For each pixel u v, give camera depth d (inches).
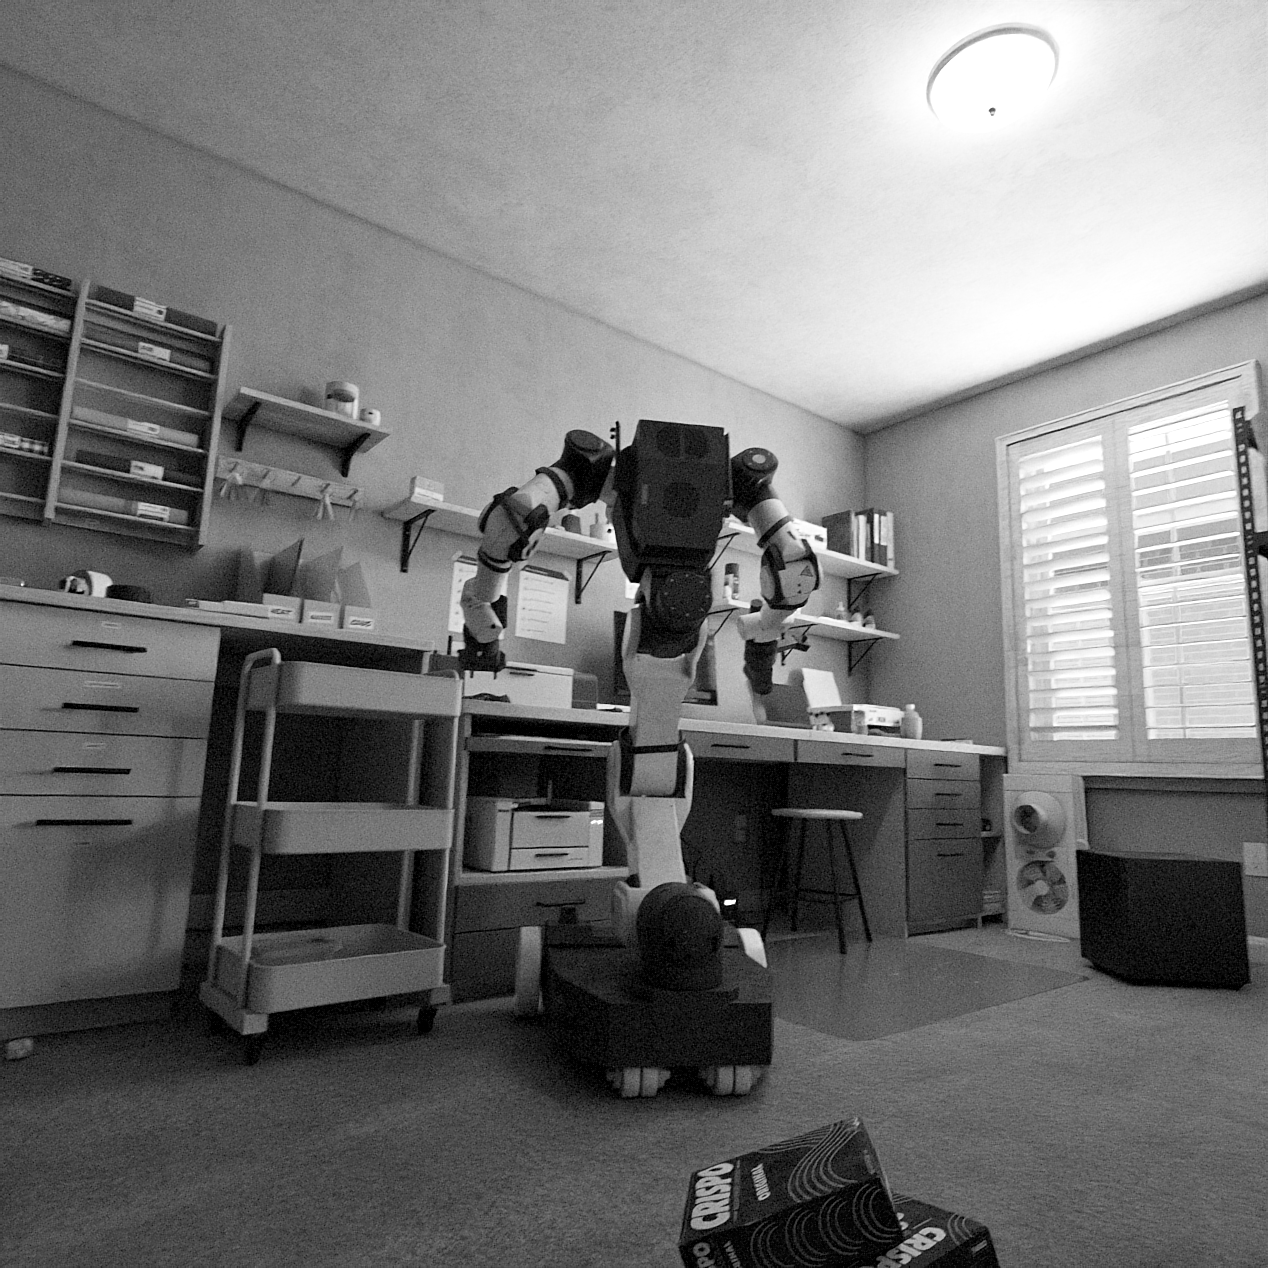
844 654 169.49
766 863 149.74
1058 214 110.08
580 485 78.10
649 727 77.84
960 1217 33.19
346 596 107.01
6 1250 38.38
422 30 85.99
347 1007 78.75
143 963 70.96
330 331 111.49
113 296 92.81
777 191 107.65
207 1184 44.99
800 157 101.64
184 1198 43.47
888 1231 31.72
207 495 96.06
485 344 125.92
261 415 101.20
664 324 140.31
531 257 123.31
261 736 100.76
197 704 75.62
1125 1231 43.53
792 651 160.09
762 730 109.55
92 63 91.55
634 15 83.44
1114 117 93.93
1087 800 136.20
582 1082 61.78
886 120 95.51
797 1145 37.11
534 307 132.16
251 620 78.37
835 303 132.37
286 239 109.24
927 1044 73.78
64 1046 65.50
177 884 73.12
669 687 77.52
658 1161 49.55
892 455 175.31
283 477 104.98
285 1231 40.75
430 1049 67.83
